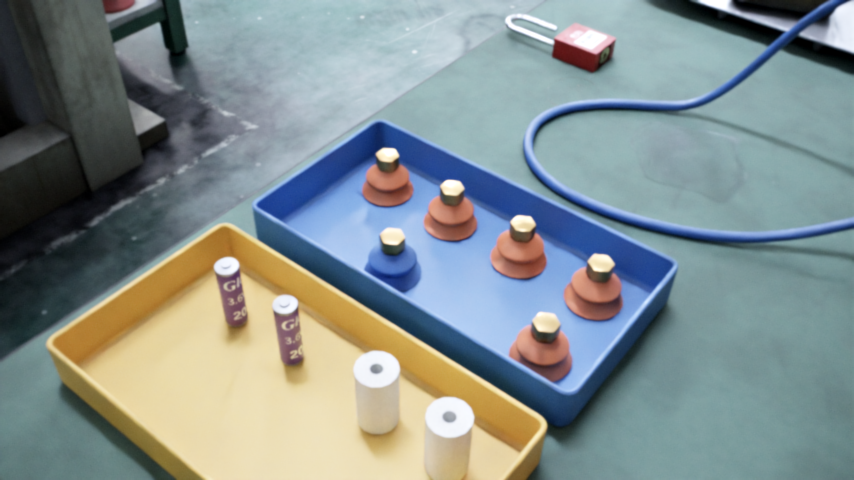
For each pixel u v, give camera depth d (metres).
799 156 0.689
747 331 0.546
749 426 0.491
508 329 0.539
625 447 0.479
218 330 0.533
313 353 0.520
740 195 0.650
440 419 0.432
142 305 0.532
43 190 1.858
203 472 0.421
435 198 0.606
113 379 0.502
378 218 0.616
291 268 0.535
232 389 0.499
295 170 0.660
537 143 0.694
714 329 0.547
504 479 0.422
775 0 0.817
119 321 0.521
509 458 0.468
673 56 0.804
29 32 1.709
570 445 0.479
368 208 0.624
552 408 0.477
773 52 0.673
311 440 0.474
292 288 0.548
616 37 0.829
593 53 0.767
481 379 0.469
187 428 0.478
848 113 0.738
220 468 0.459
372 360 0.460
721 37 0.834
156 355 0.517
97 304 0.551
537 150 0.687
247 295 0.556
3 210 1.799
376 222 0.612
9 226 1.828
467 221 0.603
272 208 0.595
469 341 0.493
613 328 0.541
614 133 0.707
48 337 0.529
